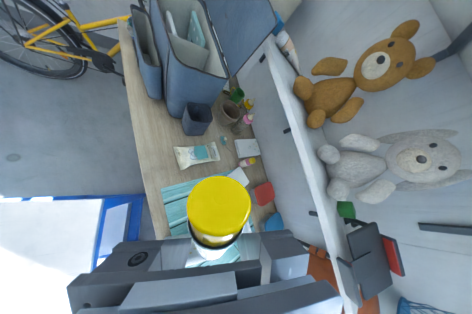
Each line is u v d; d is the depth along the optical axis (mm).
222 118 524
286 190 614
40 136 647
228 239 90
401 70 188
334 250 249
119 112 931
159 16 251
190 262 227
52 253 197
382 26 273
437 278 263
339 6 327
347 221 325
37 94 669
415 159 175
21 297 163
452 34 196
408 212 295
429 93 240
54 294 185
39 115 659
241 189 108
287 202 622
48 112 686
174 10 363
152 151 372
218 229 77
